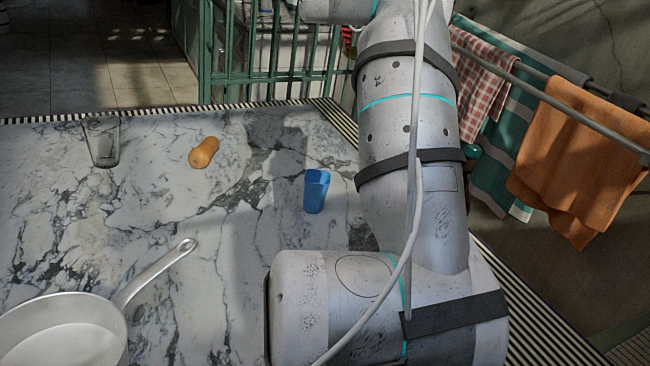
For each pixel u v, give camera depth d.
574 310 1.549
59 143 1.218
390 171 0.423
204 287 0.894
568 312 1.571
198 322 0.827
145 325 0.805
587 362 0.891
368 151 0.448
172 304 0.850
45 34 4.021
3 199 1.010
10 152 1.153
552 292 1.618
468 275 0.399
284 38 2.498
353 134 1.524
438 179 0.416
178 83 3.625
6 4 4.409
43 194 1.044
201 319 0.833
